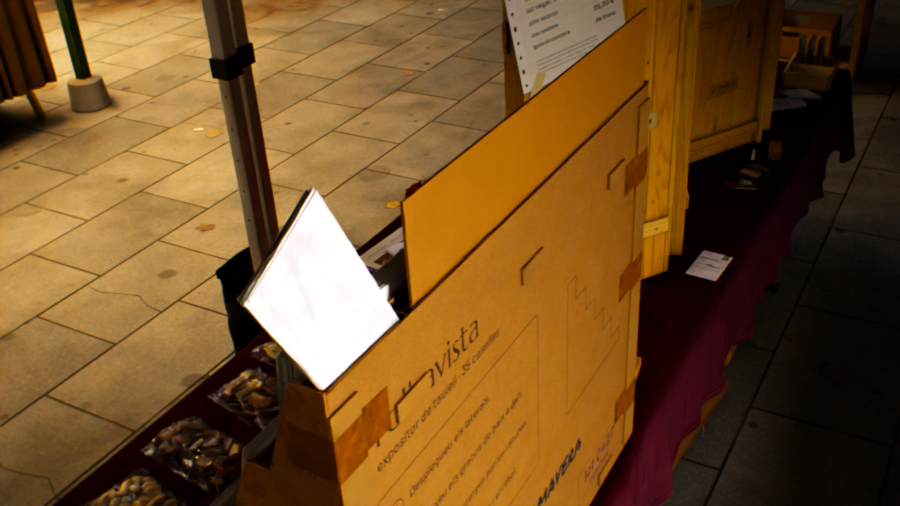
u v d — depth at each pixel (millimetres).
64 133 4884
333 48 5867
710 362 2045
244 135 2528
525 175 1037
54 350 3242
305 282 721
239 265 2836
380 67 5535
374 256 2175
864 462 2622
